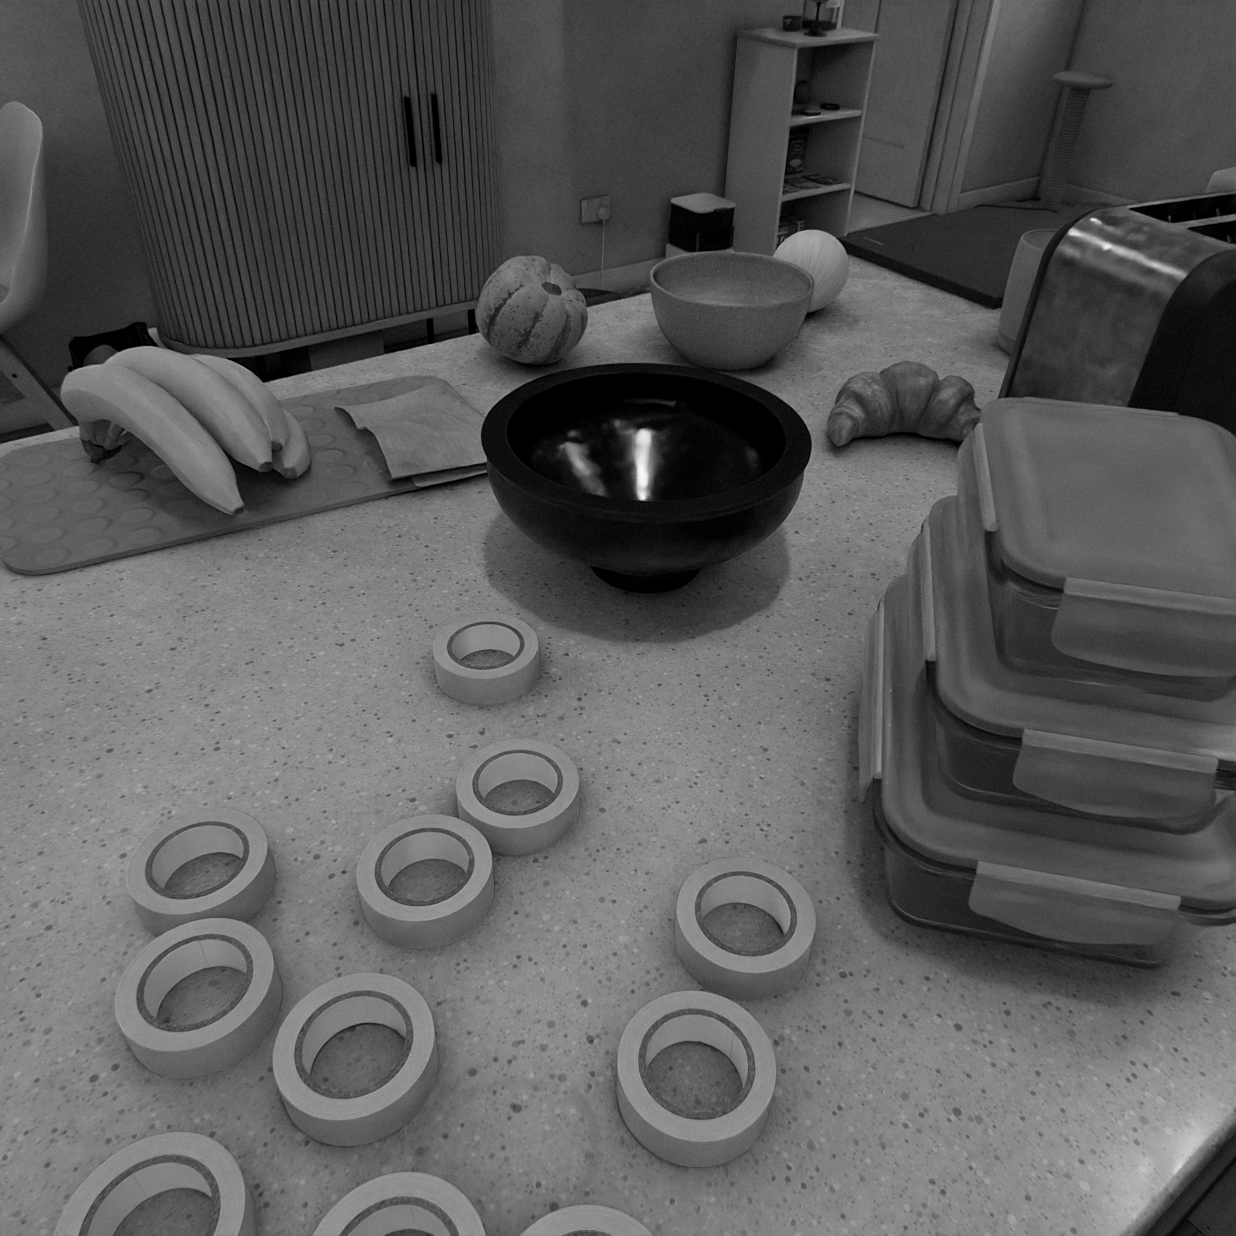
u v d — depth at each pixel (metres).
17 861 0.466
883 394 0.801
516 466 0.575
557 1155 0.367
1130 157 4.453
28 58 2.345
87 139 2.491
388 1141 0.369
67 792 0.500
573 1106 0.381
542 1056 0.397
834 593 0.652
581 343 0.971
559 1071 0.392
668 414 0.703
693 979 0.426
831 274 1.000
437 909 0.428
